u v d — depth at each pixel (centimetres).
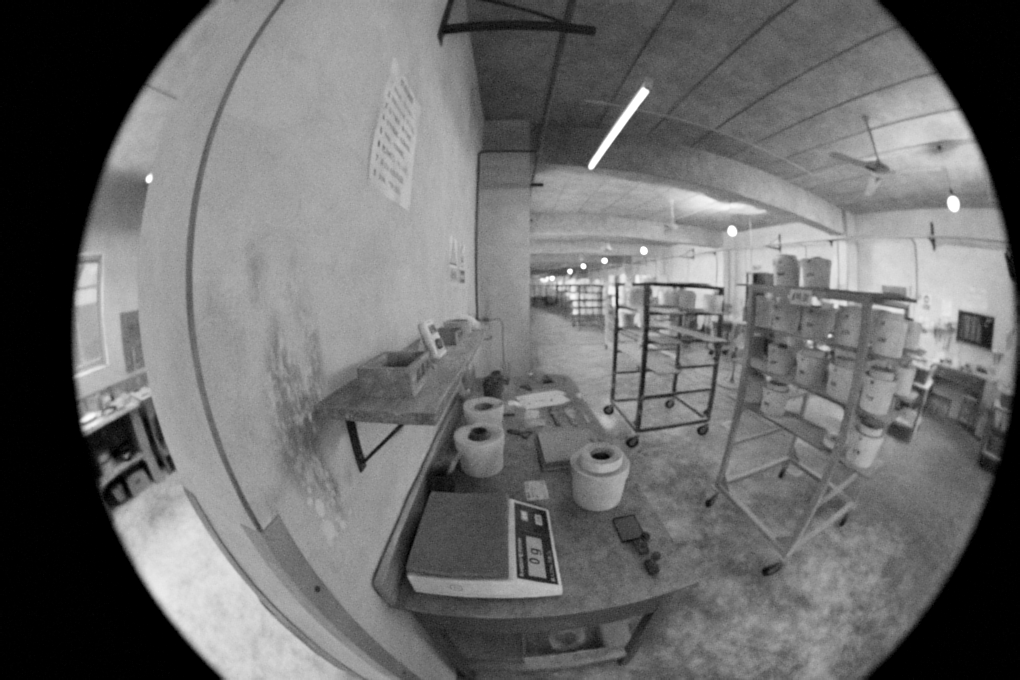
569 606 45.2
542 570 51.6
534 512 72.3
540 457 109.6
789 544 84.7
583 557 60.6
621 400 327.0
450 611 41.7
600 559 59.5
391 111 54.3
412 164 77.3
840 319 84.1
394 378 42.0
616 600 45.8
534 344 745.6
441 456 104.0
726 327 563.8
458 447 95.9
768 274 595.4
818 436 97.5
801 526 81.6
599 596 47.5
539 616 42.5
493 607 44.5
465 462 96.4
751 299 138.5
